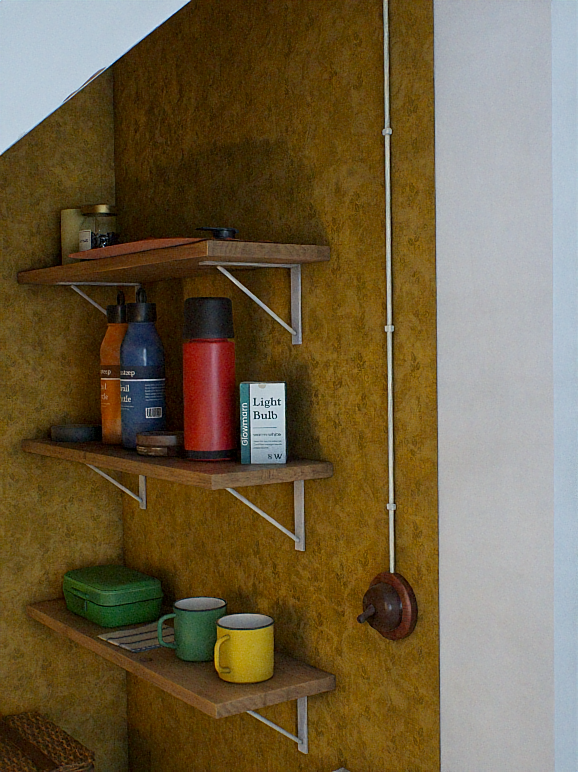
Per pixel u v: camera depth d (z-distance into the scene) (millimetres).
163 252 1430
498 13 1181
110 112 1977
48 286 1917
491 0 1189
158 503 1891
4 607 1885
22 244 1886
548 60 1125
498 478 1209
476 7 1209
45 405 1920
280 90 1531
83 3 974
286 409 1500
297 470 1426
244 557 1660
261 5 1563
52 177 1915
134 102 1908
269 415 1456
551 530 1147
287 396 1546
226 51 1647
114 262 1555
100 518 1989
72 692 1965
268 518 1494
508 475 1196
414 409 1319
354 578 1432
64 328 1937
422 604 1321
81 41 974
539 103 1138
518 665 1194
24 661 1910
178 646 1554
